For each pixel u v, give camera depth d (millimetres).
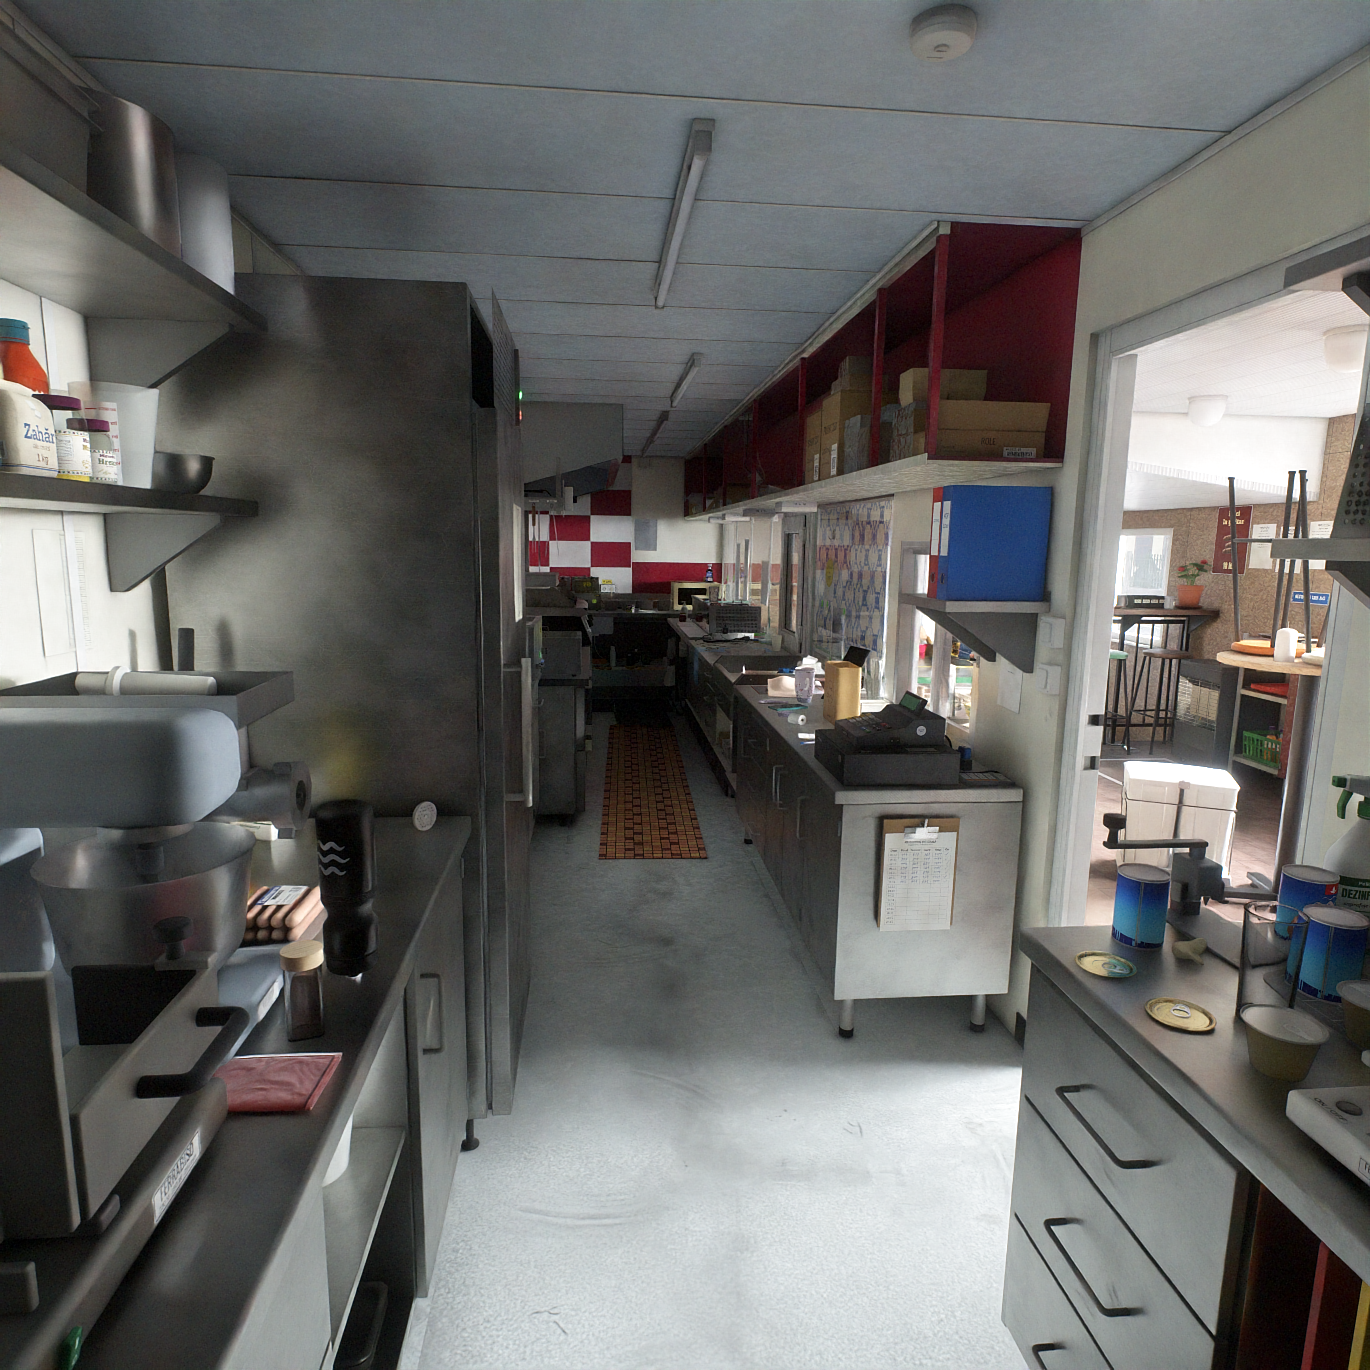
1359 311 3063
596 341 3745
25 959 1068
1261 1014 1059
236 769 1088
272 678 1476
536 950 3251
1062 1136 1345
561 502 5488
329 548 1878
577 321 3408
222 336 1648
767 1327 1702
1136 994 1216
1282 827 3694
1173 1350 1087
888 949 2623
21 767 963
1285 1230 985
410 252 2614
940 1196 2052
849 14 1408
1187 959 1323
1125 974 1270
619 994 2944
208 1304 705
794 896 3152
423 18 1436
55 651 1522
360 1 1393
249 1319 701
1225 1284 1002
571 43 1502
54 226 1143
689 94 1667
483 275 2831
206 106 1742
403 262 2710
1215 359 3870
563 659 4535
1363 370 1509
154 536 1690
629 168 2002
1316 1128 896
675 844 4399
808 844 2944
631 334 3609
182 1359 657
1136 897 1344
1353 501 1269
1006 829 2596
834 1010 2864
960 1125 2304
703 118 1761
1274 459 5514
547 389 4958
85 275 1358
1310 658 3394
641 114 1748
